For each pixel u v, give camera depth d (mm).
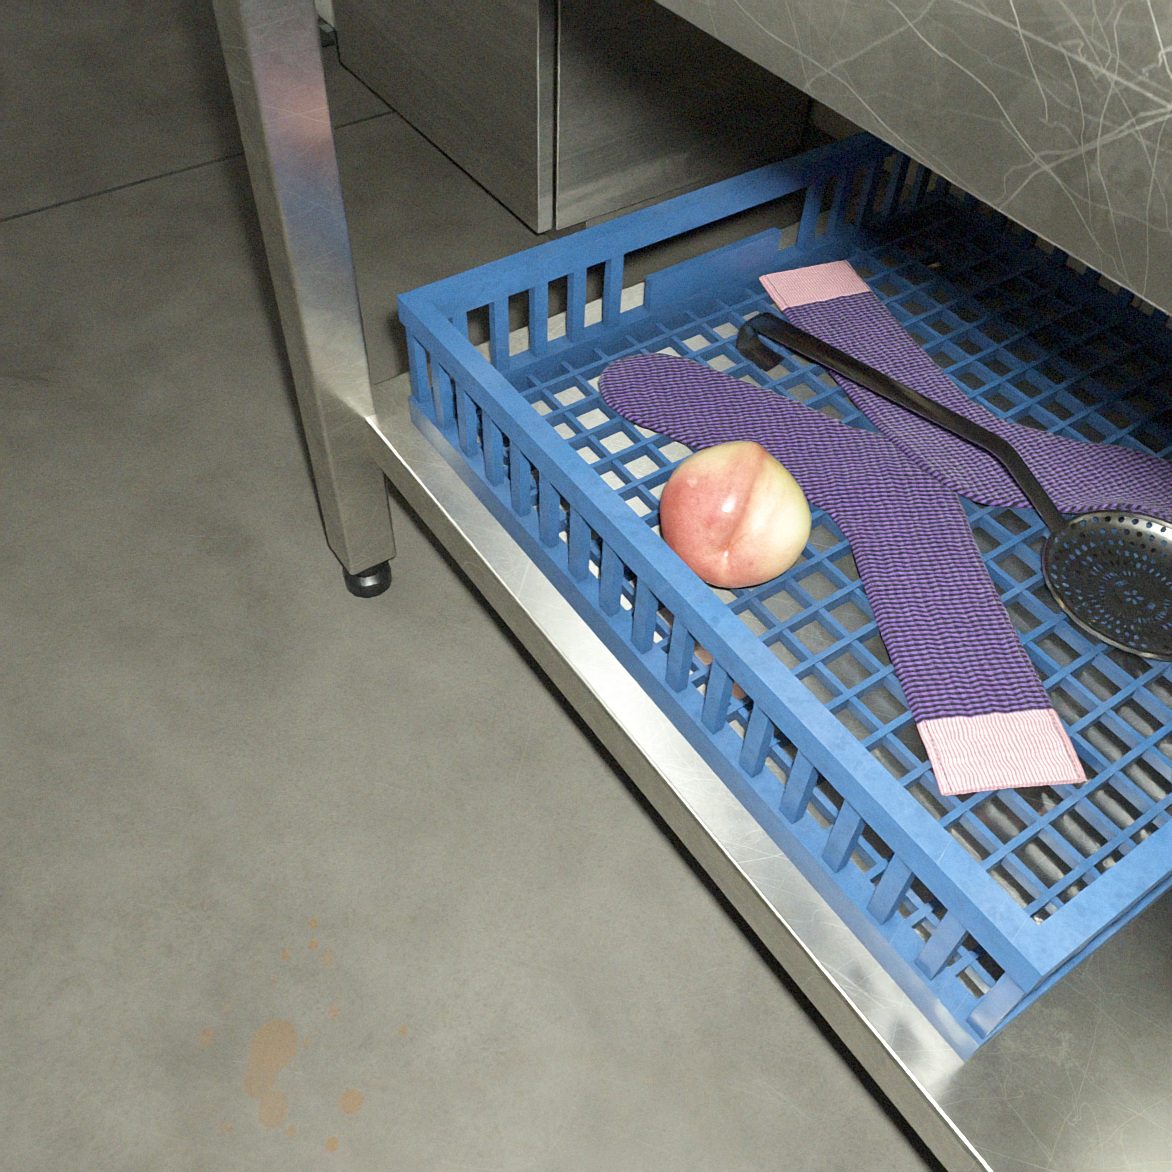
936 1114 474
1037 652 619
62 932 694
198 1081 640
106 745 782
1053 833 546
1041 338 829
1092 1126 471
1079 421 753
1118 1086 482
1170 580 654
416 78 1183
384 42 1211
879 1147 630
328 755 783
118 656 832
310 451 784
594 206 1122
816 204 828
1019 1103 476
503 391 615
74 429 991
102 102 1376
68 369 1044
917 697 589
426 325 651
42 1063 643
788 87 1172
